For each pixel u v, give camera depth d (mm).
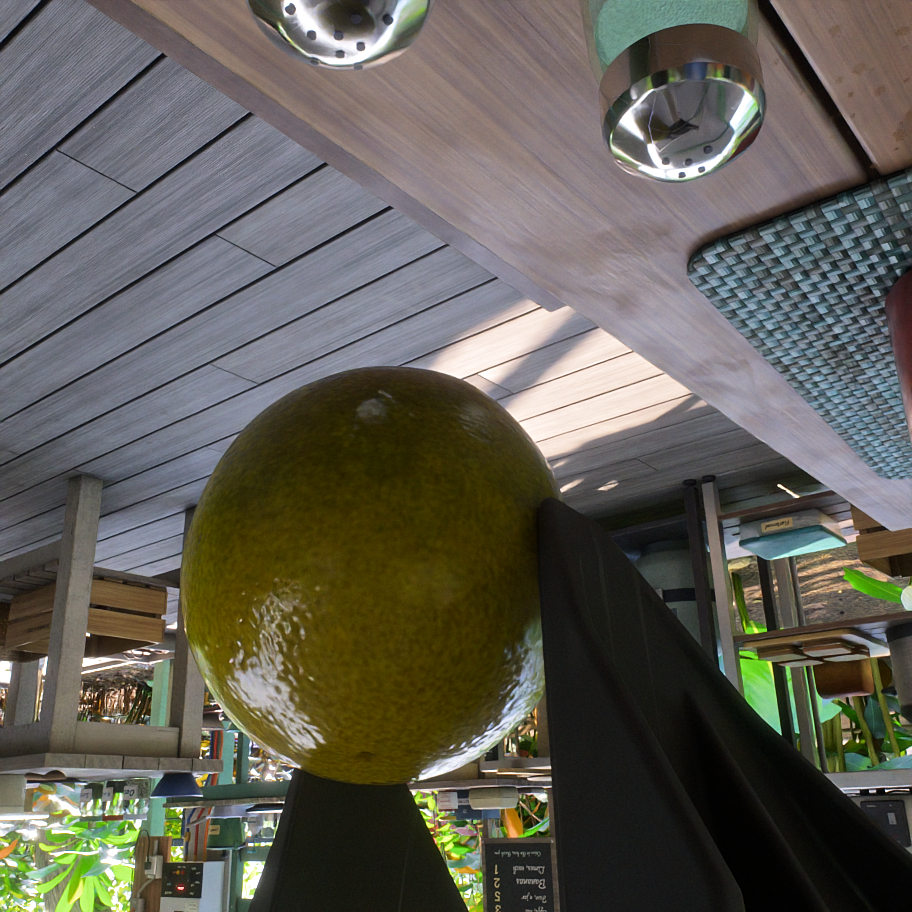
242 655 143
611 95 192
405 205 821
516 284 947
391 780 155
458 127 311
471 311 1892
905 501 698
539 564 143
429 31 273
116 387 2176
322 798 177
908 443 577
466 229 364
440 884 183
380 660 137
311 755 148
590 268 392
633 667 132
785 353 460
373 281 1785
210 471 2702
